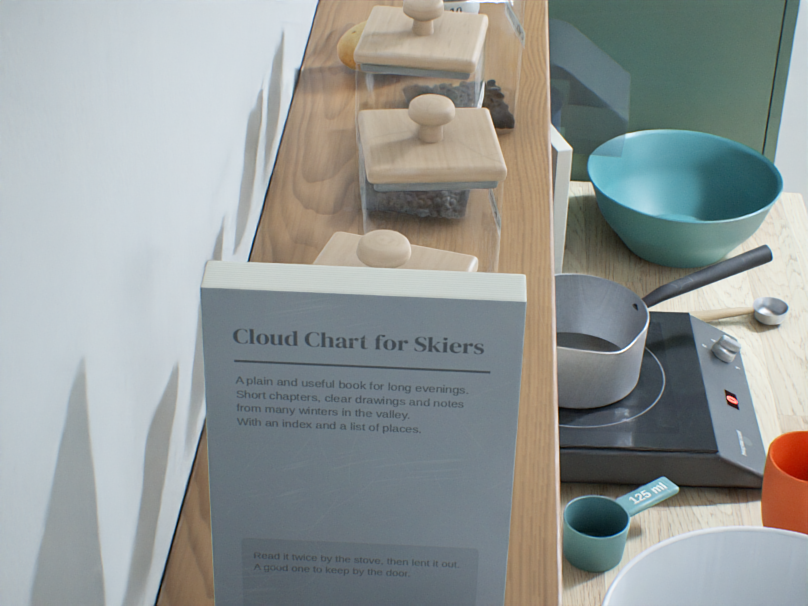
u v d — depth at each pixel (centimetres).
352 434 76.3
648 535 176.2
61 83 65.4
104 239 74.5
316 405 75.5
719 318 210.0
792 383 200.4
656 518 178.6
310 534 79.5
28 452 63.4
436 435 76.2
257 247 123.3
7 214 58.8
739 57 231.0
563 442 179.6
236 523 79.2
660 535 176.3
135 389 83.3
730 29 228.9
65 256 67.5
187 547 95.3
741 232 215.4
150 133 83.7
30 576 64.7
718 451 179.5
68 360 69.0
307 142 137.6
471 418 75.6
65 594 70.7
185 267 96.0
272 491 78.2
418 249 97.1
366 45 120.9
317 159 135.2
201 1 96.6
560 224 197.9
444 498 78.1
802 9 364.3
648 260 222.3
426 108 107.0
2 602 60.9
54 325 66.4
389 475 77.5
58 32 64.5
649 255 220.3
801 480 165.4
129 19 77.3
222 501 78.6
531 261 122.9
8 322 59.7
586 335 196.1
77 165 68.7
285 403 75.5
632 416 184.0
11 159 59.0
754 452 183.8
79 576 73.1
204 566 94.0
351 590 81.2
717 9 227.5
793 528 168.5
